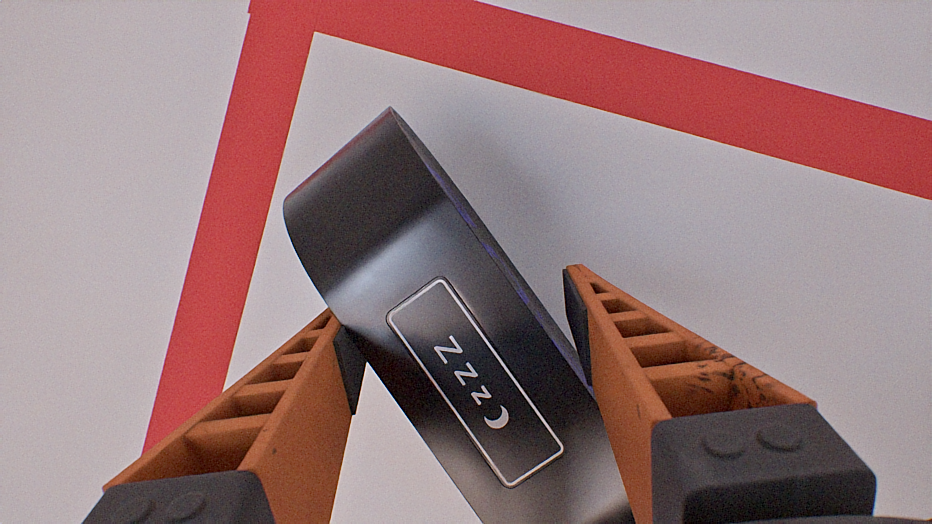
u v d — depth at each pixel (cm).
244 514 7.3
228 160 19.9
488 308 12.2
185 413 20.4
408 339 12.5
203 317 20.2
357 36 19.3
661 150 18.5
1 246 20.8
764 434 7.0
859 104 17.9
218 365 20.2
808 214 18.2
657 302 18.7
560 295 19.0
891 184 17.9
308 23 19.4
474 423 12.4
